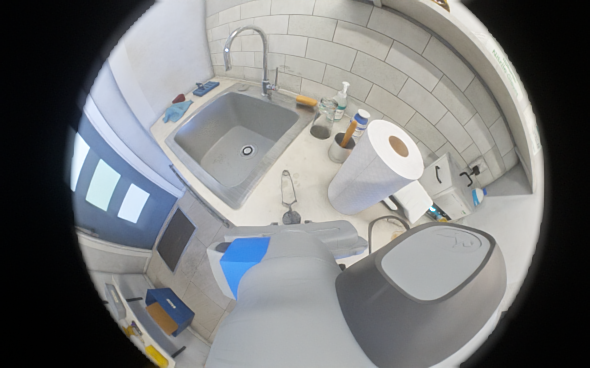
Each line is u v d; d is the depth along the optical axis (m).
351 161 0.240
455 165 0.283
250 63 0.500
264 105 0.559
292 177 0.391
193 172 0.343
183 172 0.339
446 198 0.285
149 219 0.693
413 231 0.058
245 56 0.464
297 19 0.249
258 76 0.565
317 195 0.379
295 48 0.375
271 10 0.216
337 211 0.368
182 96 0.472
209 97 0.523
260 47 0.402
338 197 0.321
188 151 0.510
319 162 0.427
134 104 0.204
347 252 0.145
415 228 0.059
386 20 0.149
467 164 0.328
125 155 0.313
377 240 0.346
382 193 0.215
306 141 0.456
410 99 0.343
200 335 0.456
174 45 0.201
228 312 0.725
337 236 0.163
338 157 0.407
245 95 0.548
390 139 0.204
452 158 0.296
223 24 0.271
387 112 0.444
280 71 0.501
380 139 0.183
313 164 0.420
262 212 0.337
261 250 0.090
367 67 0.338
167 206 0.930
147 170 0.569
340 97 0.428
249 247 0.093
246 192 0.348
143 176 0.556
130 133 0.308
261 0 0.163
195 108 0.478
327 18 0.221
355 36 0.253
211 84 0.554
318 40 0.316
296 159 0.419
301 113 0.517
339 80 0.437
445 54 0.122
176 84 0.416
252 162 0.673
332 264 0.083
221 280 0.094
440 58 0.148
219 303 0.747
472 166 0.299
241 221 0.318
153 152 0.588
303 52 0.382
